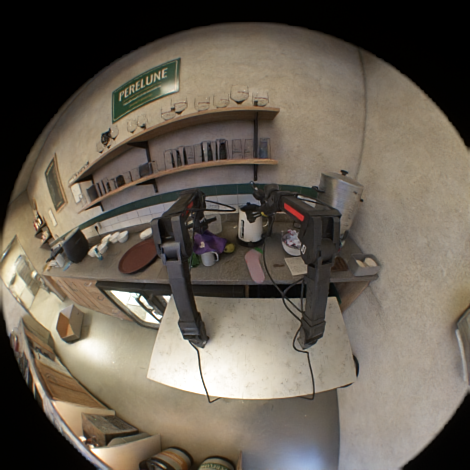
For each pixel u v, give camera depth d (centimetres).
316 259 31.6
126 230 104.1
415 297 37.7
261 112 39.7
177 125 44.0
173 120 36.0
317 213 28.3
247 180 84.8
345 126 47.4
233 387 37.8
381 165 46.6
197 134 58.7
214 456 44.6
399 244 49.0
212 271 70.7
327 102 36.8
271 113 40.3
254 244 82.4
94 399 42.6
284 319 56.1
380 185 53.9
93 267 74.6
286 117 51.1
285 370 41.7
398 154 30.1
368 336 70.3
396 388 31.0
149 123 44.1
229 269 71.6
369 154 52.3
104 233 102.5
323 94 32.5
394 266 53.9
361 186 46.7
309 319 39.0
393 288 54.3
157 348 45.3
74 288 87.3
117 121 31.3
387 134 29.1
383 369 47.5
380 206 59.1
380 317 62.4
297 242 71.5
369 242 75.0
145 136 42.8
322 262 34.2
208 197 92.4
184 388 35.8
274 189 48.4
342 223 62.3
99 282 70.2
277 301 62.3
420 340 28.7
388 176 44.8
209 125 55.0
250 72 25.4
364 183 67.9
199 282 67.9
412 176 28.0
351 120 42.2
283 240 79.6
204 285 71.0
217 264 74.2
